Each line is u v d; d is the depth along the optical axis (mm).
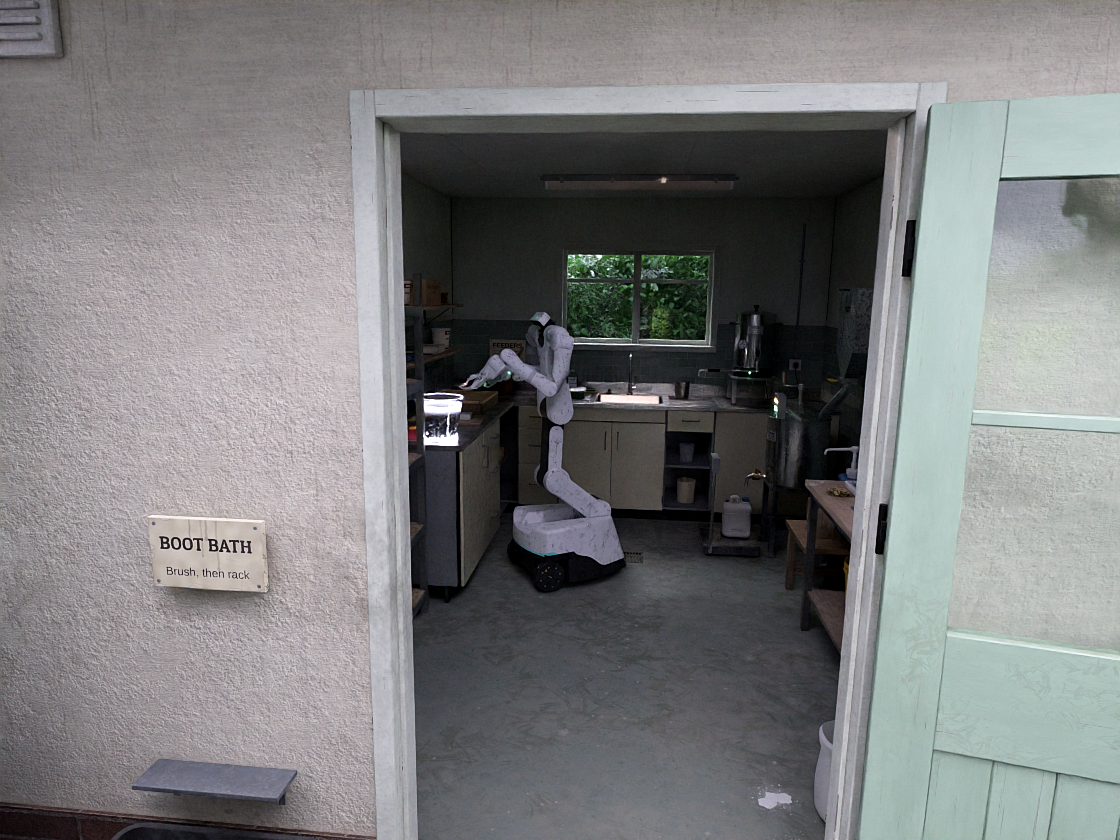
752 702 3067
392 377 1513
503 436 6053
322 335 1477
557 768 2626
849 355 4120
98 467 1584
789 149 3651
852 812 1528
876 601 1442
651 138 3435
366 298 1441
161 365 1526
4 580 1660
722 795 2497
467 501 3985
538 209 5713
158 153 1446
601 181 4503
